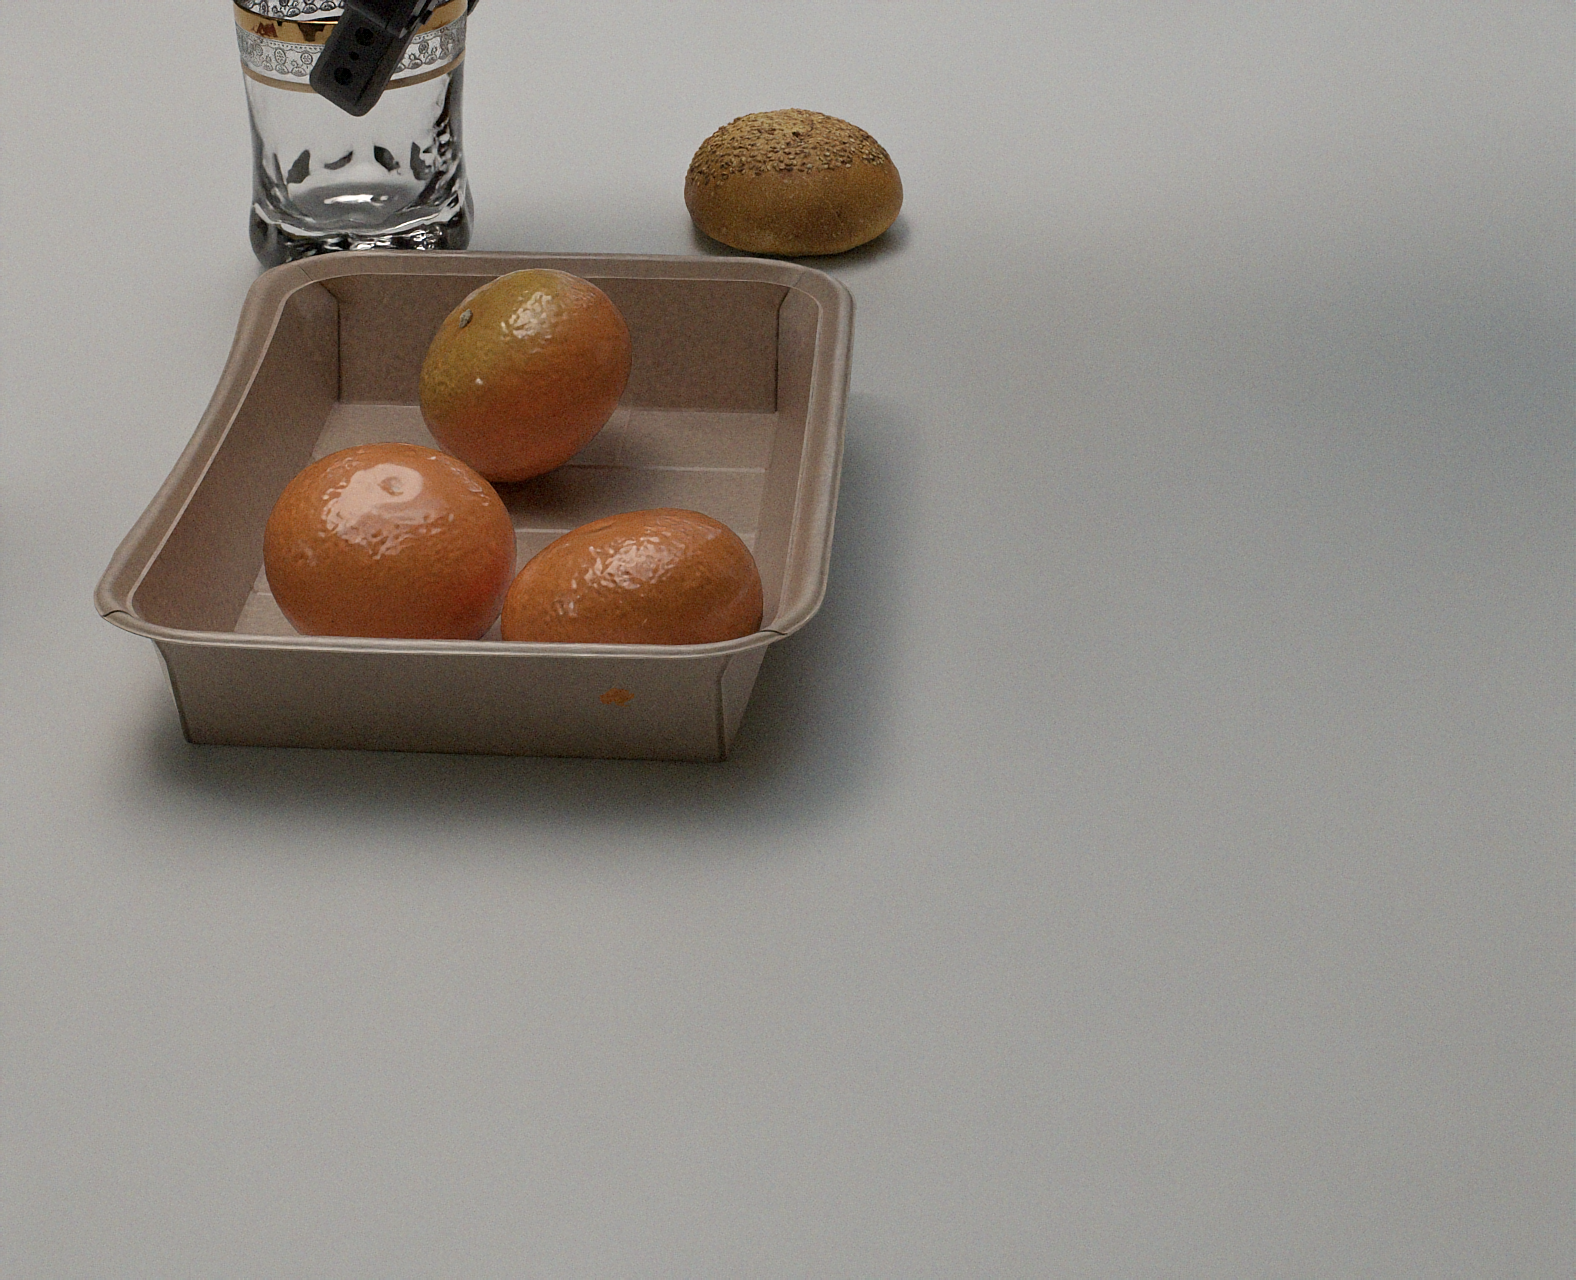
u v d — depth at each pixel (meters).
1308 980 0.697
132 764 0.774
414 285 0.962
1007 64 1.260
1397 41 1.295
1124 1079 0.664
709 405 0.963
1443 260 1.080
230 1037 0.672
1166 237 1.096
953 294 1.048
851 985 0.695
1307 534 0.894
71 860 0.734
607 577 0.760
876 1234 0.617
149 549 0.794
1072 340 1.015
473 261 0.964
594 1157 0.638
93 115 1.203
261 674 0.764
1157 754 0.786
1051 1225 0.620
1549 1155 0.639
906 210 1.116
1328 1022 0.683
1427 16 1.326
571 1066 0.666
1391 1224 0.619
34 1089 0.652
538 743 0.777
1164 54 1.274
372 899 0.723
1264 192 1.136
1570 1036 0.677
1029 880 0.734
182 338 1.011
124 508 0.901
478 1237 0.614
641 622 0.757
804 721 0.799
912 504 0.909
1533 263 1.079
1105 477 0.926
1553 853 0.744
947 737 0.793
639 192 1.130
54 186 1.134
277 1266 0.603
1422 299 1.049
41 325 1.019
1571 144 1.187
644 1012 0.685
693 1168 0.635
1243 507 0.909
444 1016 0.682
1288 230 1.103
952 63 1.261
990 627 0.844
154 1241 0.608
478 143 1.174
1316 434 0.954
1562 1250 0.611
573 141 1.177
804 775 0.776
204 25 1.302
